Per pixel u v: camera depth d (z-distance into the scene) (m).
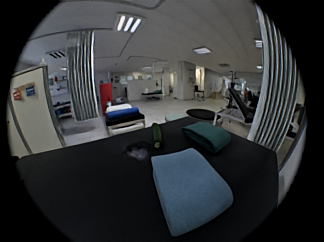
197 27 1.500
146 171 0.258
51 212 0.071
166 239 0.085
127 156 0.319
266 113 0.319
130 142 0.405
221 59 3.500
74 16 0.702
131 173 0.248
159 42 2.555
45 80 0.629
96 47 2.241
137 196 0.179
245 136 1.505
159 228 0.107
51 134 0.825
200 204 0.119
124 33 1.805
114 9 0.892
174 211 0.114
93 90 1.723
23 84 0.426
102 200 0.154
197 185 0.157
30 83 0.492
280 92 0.226
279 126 0.251
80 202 0.130
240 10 0.585
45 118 0.737
